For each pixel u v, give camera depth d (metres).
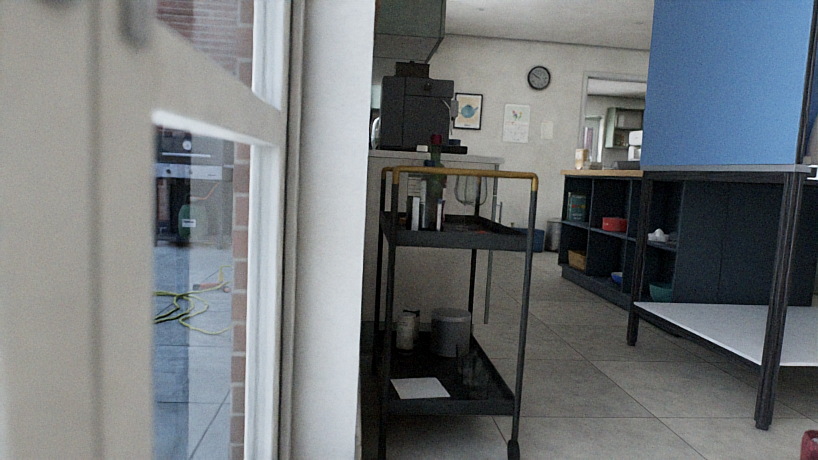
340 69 1.243
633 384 2.269
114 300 0.370
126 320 0.391
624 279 3.552
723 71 2.139
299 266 1.285
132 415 0.409
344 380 1.325
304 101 1.244
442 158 2.411
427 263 2.458
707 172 2.239
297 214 1.271
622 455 1.669
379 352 2.043
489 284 2.496
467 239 1.512
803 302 3.059
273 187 1.133
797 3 1.780
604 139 10.091
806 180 1.798
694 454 1.695
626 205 4.059
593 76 6.402
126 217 0.384
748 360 1.961
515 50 6.297
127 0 0.359
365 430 1.746
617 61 6.416
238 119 0.724
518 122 6.386
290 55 1.201
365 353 2.481
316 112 1.249
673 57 2.487
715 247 2.974
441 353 2.039
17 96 0.254
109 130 0.351
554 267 5.206
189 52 0.507
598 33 5.844
